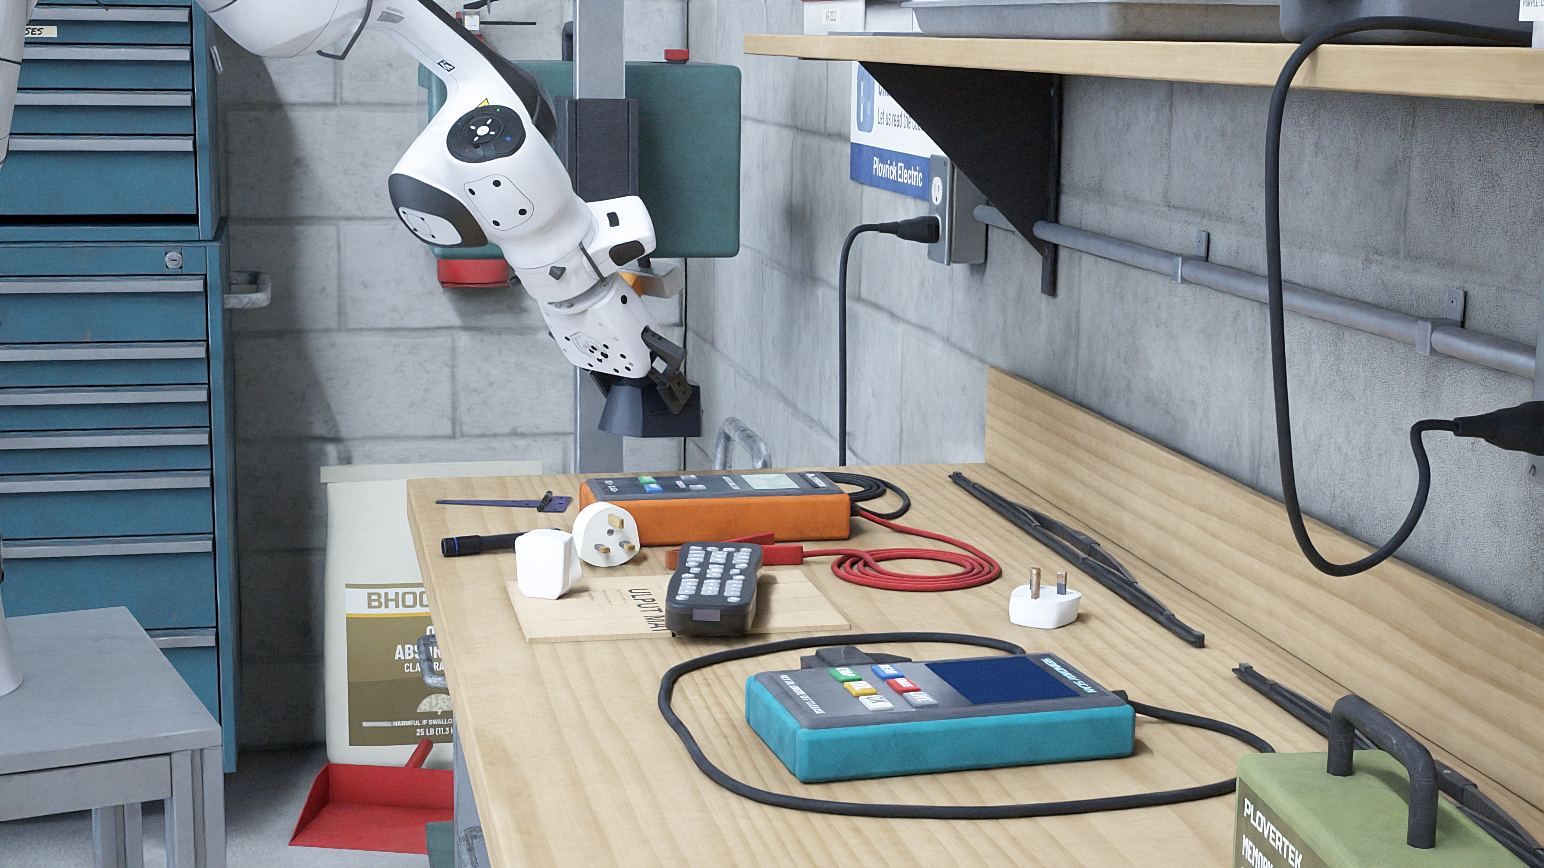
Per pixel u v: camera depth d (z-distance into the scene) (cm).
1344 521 154.6
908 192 260.4
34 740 170.5
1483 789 129.9
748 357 357.6
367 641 393.7
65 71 334.3
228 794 388.7
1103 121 198.5
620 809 124.6
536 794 126.8
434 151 194.2
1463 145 137.5
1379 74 89.2
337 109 394.4
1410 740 92.0
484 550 184.4
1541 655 125.7
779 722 132.2
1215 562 170.3
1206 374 177.4
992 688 136.0
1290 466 101.2
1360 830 92.8
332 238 398.2
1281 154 162.9
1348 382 153.6
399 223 400.5
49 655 193.4
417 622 394.5
